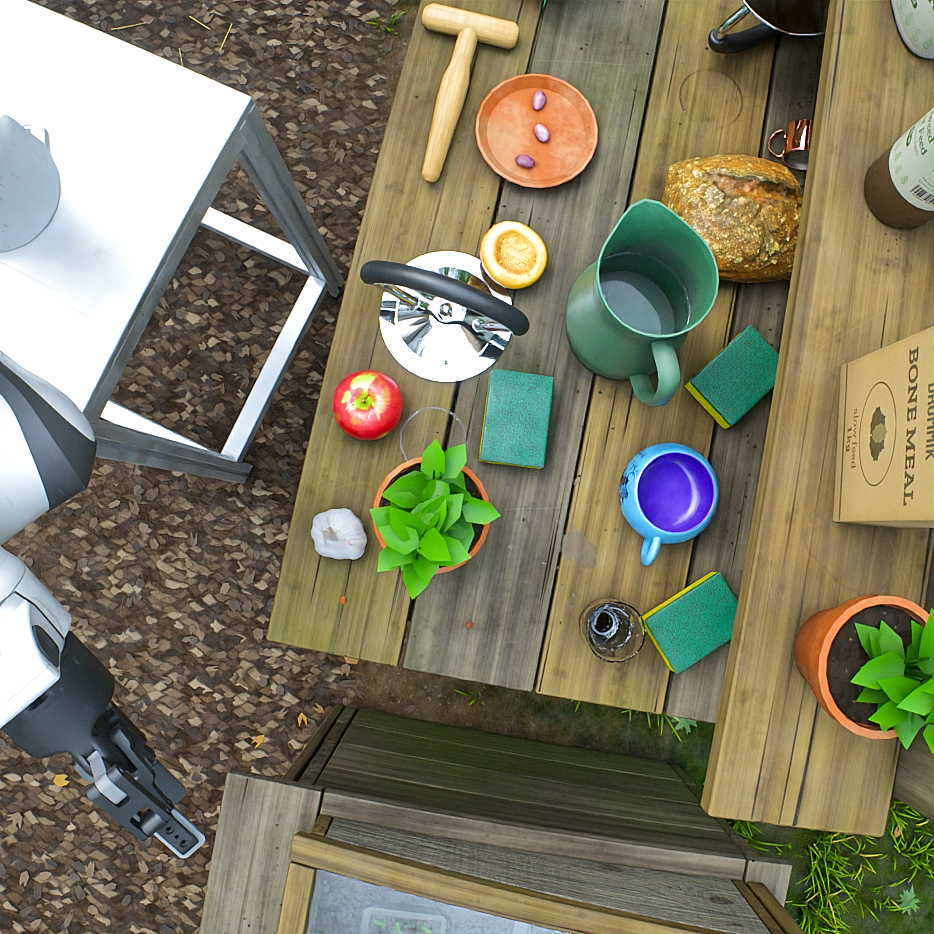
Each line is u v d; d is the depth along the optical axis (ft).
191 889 5.353
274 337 5.810
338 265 5.915
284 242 5.430
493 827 3.757
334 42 6.086
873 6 2.149
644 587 3.107
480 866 3.458
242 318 5.799
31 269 3.053
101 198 3.113
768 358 3.145
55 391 1.854
